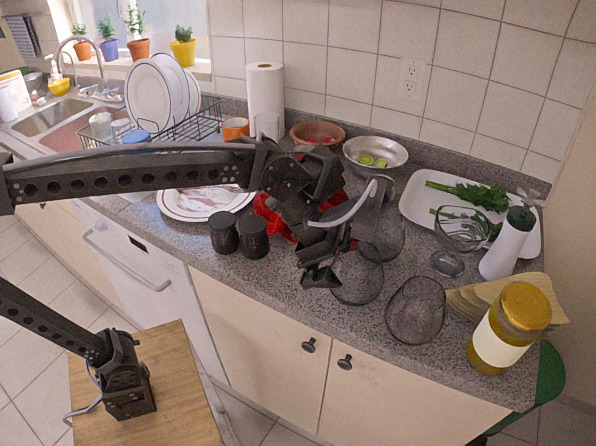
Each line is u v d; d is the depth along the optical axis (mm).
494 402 473
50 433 1093
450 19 711
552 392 851
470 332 549
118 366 492
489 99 774
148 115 1028
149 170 366
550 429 1113
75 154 296
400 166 851
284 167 446
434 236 741
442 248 712
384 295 619
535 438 1094
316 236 535
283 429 1214
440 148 911
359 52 884
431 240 731
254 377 1017
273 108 1006
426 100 867
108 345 494
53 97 1603
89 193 339
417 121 915
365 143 963
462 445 653
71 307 1615
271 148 453
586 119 659
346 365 618
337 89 985
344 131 1037
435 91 840
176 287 891
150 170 367
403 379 601
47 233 1635
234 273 660
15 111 1398
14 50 1975
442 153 912
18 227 2109
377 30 822
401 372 590
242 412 1266
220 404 1088
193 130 1156
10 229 2089
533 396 442
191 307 918
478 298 542
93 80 1577
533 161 793
